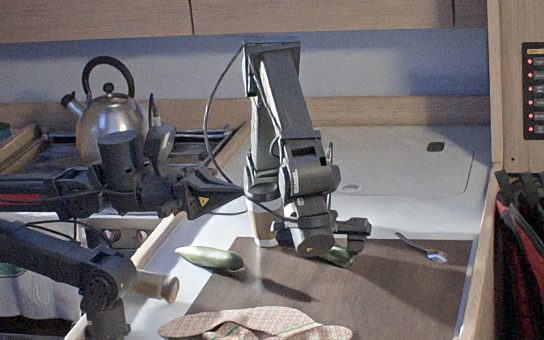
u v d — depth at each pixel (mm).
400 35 2625
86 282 1689
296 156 1694
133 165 1596
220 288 1867
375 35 2641
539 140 2243
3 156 2657
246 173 2067
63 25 2636
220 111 2700
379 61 2662
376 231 2039
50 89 2908
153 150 1564
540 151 2251
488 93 2620
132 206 1609
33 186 1666
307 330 1686
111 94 2548
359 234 1814
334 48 2678
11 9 2654
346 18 2460
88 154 2522
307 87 2731
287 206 1735
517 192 2239
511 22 2170
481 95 2536
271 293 1832
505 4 2160
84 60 2853
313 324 1708
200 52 2766
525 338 2163
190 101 2710
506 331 2343
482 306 1758
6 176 1722
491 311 1965
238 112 2689
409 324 1688
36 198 1672
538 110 2218
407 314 1719
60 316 2362
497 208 2062
